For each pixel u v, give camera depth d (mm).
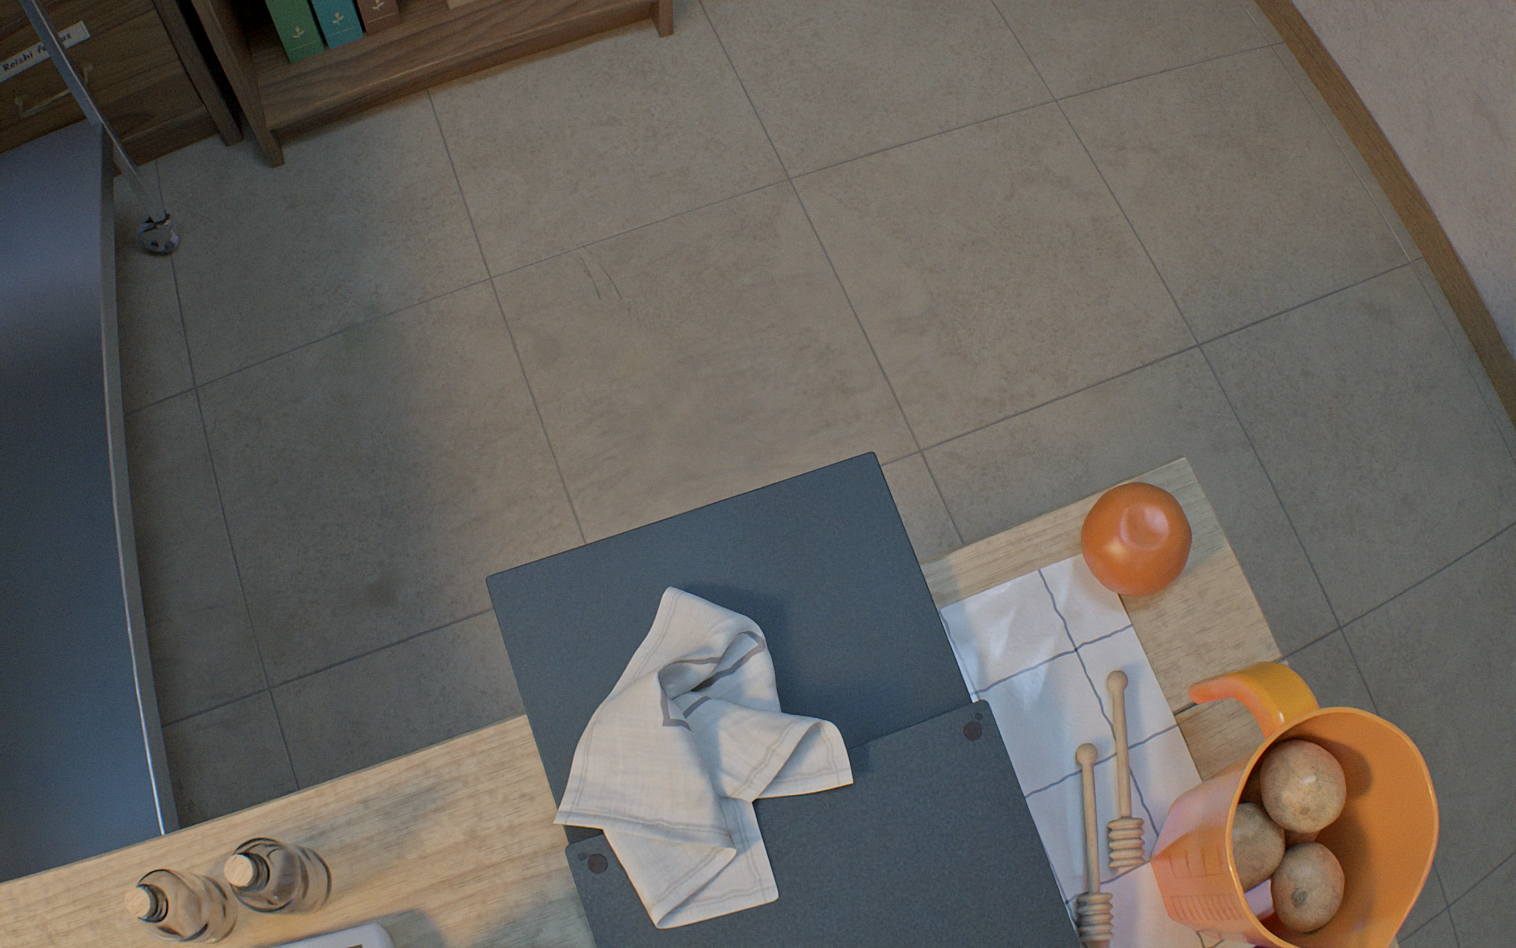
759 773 619
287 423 1661
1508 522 1648
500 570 1596
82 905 626
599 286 1744
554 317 1725
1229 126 1880
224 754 1497
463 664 1551
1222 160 1855
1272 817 562
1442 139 1661
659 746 621
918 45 1912
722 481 1646
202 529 1604
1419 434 1696
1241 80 1917
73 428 1277
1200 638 702
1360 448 1685
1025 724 681
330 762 1500
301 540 1602
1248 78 1920
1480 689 1556
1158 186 1831
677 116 1850
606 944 601
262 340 1705
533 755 671
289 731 1512
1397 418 1704
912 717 669
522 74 1875
